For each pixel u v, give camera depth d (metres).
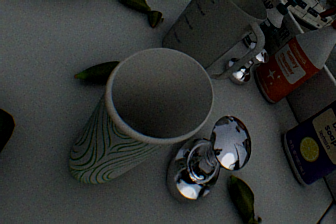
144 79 0.175
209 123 0.268
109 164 0.133
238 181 0.225
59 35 0.207
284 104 0.439
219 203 0.211
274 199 0.262
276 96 0.389
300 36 0.389
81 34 0.224
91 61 0.213
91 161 0.134
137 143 0.117
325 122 0.311
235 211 0.217
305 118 0.422
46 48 0.192
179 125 0.172
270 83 0.392
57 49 0.198
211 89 0.173
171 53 0.171
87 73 0.189
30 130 0.150
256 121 0.337
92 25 0.240
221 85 0.334
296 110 0.440
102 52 0.228
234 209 0.218
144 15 0.313
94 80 0.194
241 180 0.228
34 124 0.154
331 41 0.361
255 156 0.287
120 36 0.258
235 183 0.223
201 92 0.178
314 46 0.364
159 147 0.128
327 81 0.419
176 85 0.187
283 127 0.381
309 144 0.314
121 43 0.252
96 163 0.134
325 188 0.352
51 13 0.216
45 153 0.148
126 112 0.191
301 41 0.380
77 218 0.139
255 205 0.238
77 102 0.181
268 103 0.398
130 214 0.159
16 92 0.158
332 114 0.309
